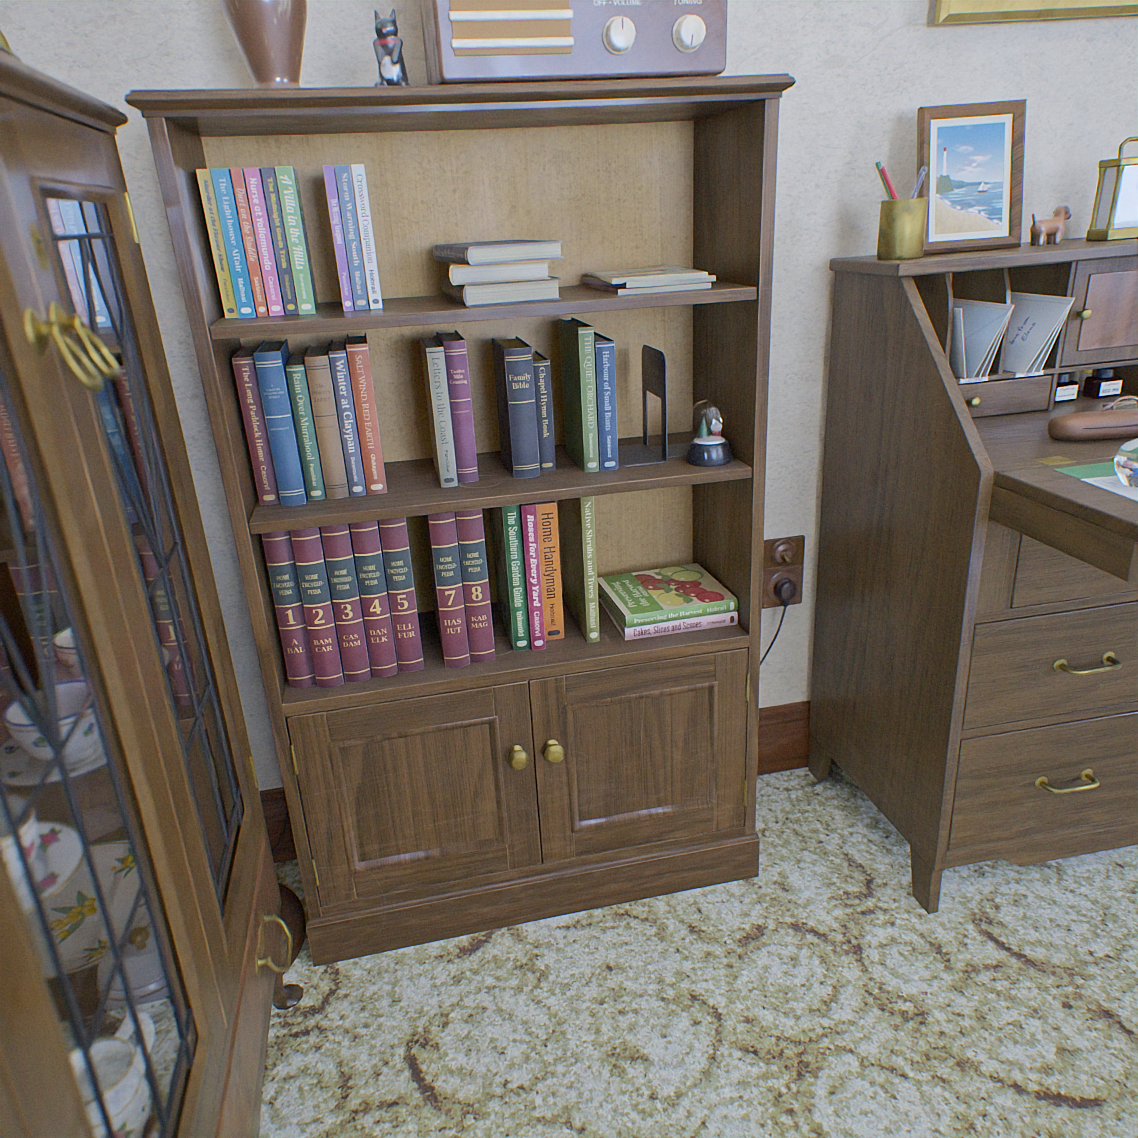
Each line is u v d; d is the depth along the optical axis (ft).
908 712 4.873
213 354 3.687
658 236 4.752
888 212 4.540
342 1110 4.065
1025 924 4.873
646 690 4.692
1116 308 4.887
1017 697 4.532
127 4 4.030
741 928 4.927
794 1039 4.276
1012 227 4.784
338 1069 4.257
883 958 4.696
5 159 2.173
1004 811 4.790
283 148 4.248
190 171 3.758
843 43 4.718
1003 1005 4.407
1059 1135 3.817
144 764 2.557
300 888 5.409
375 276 4.028
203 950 2.969
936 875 4.874
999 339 4.780
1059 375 5.141
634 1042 4.300
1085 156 5.214
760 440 4.332
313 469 4.204
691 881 5.191
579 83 3.594
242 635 5.142
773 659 5.980
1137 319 4.938
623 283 4.092
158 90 3.313
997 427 4.758
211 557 4.949
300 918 5.032
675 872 5.142
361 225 3.944
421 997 4.610
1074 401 5.211
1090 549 3.561
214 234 3.838
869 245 5.123
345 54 4.262
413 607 4.421
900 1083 4.051
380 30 3.561
